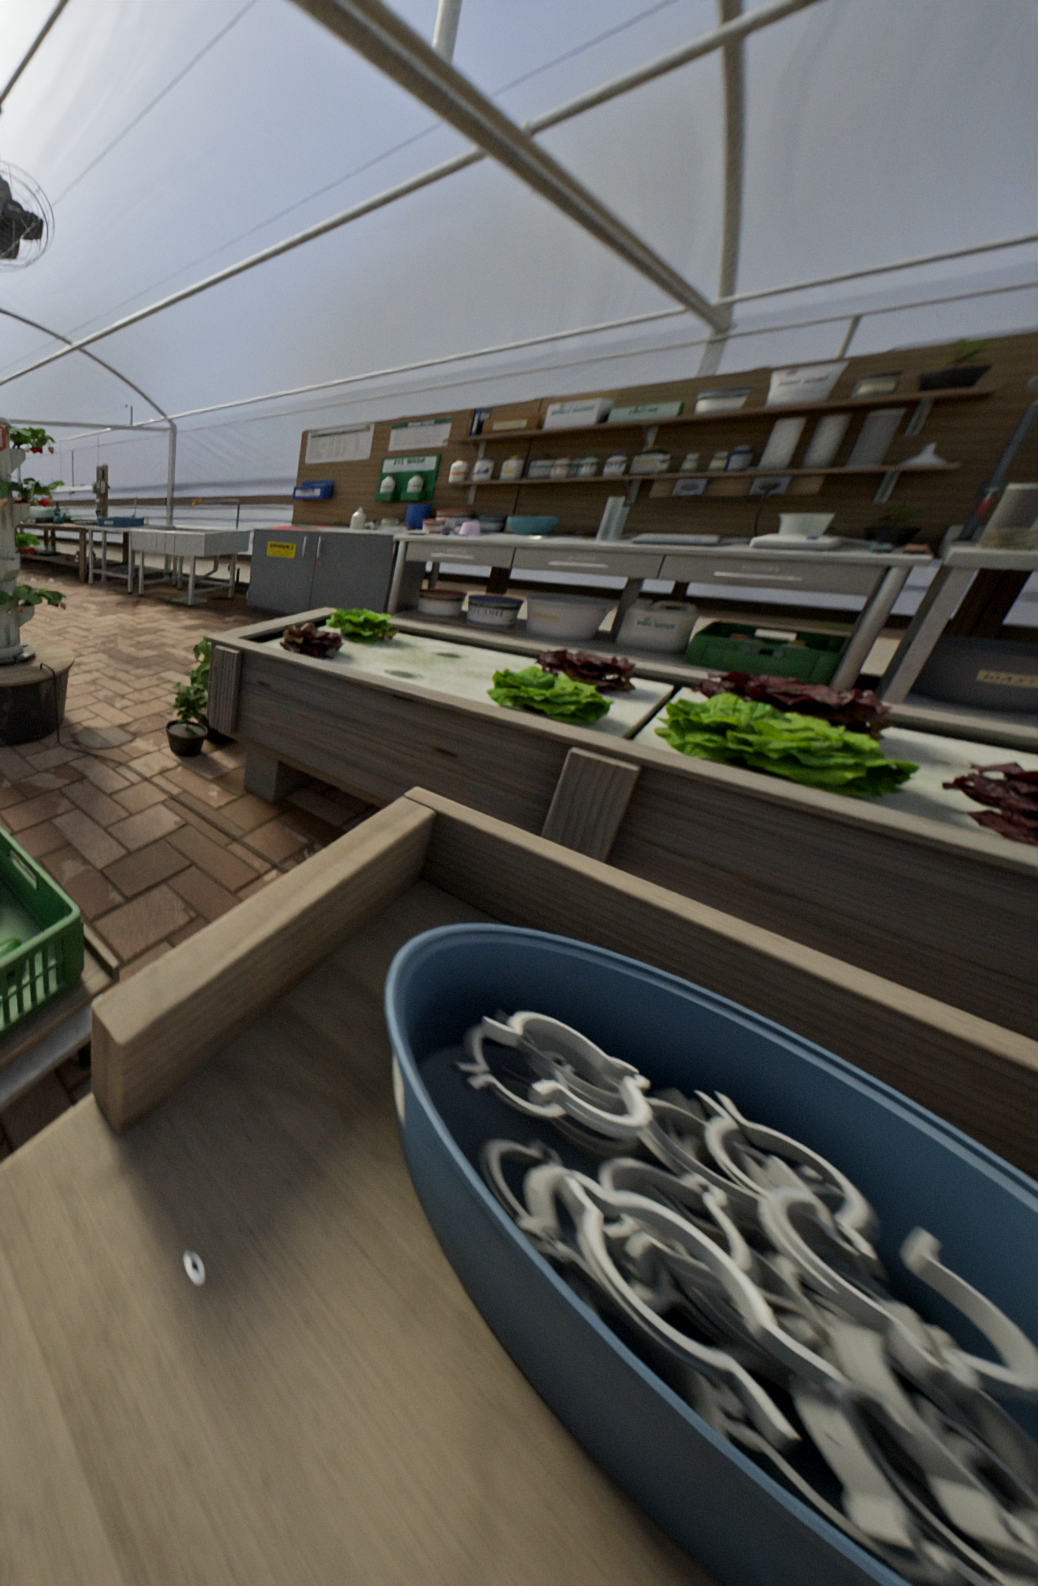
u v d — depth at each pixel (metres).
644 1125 0.173
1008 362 1.551
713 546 1.828
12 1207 0.187
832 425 1.737
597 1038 0.217
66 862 1.205
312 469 3.472
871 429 1.665
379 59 0.680
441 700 0.921
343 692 1.084
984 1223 0.146
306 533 3.150
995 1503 0.113
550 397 2.416
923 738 0.788
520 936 0.226
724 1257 0.141
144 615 3.639
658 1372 0.147
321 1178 0.192
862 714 0.787
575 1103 0.178
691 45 0.721
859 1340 0.132
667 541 1.884
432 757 0.957
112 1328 0.159
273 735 1.263
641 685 1.024
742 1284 0.136
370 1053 0.234
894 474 1.653
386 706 1.012
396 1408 0.144
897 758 0.736
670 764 0.693
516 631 2.410
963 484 1.642
